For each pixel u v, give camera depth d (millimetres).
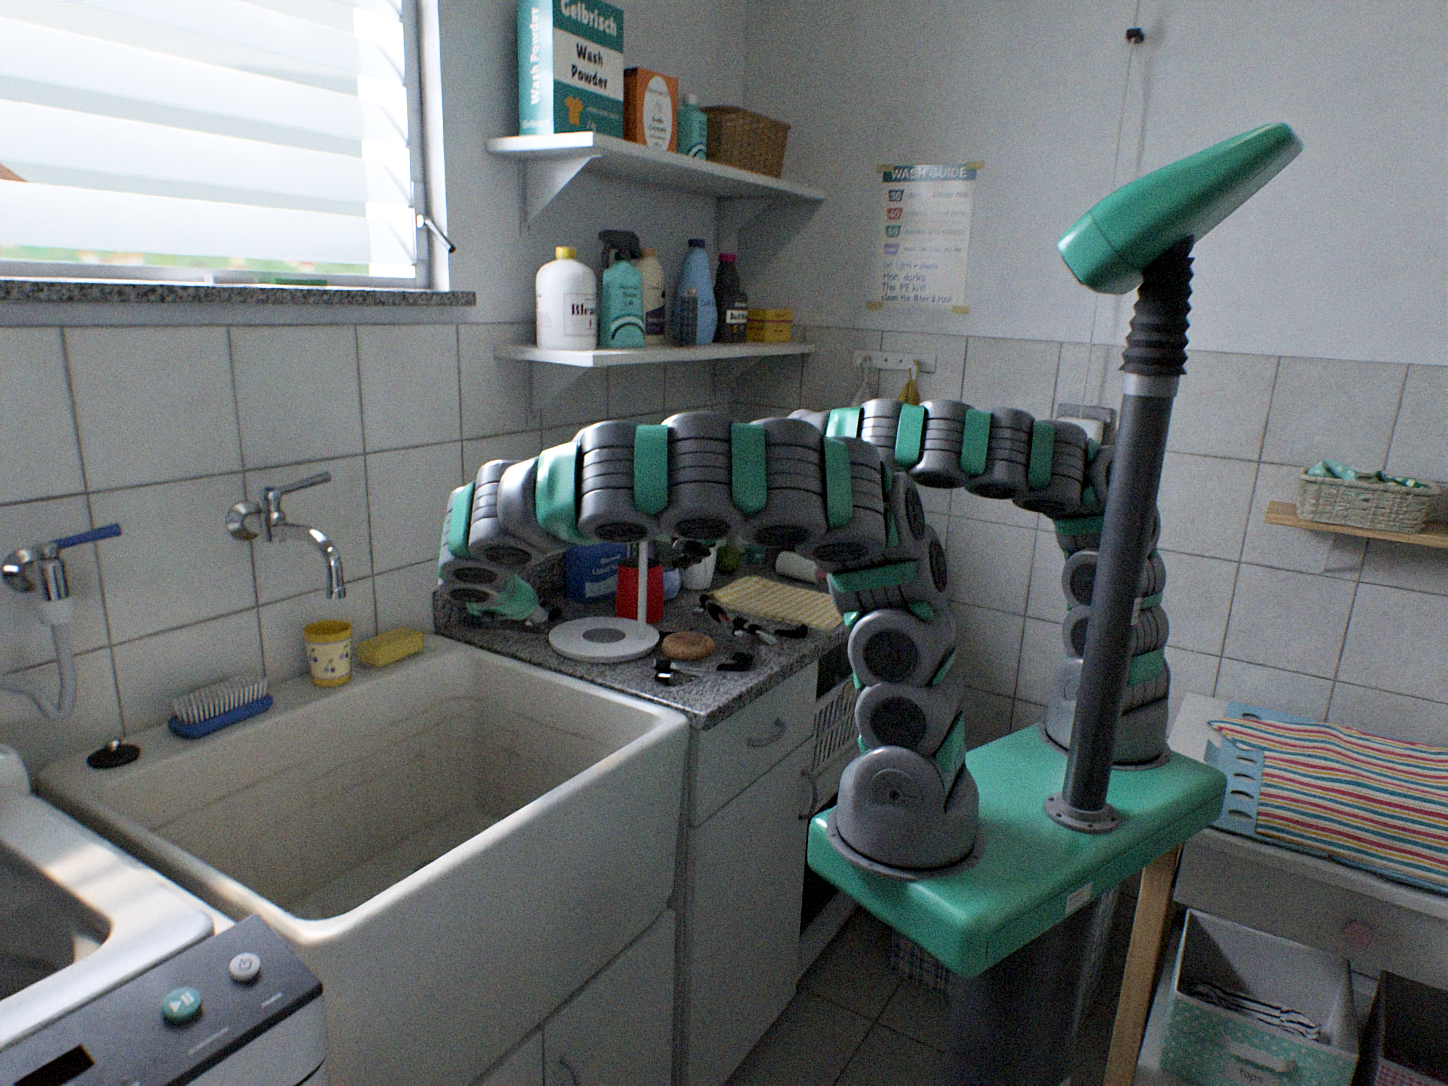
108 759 1148
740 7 2109
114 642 1199
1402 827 1409
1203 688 1920
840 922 2147
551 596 1852
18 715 1120
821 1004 2014
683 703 1397
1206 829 1404
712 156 1874
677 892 1486
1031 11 1822
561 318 1602
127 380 1156
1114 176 1771
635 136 1693
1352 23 1569
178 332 1197
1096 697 1088
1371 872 1312
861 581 983
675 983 1534
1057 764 1280
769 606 1833
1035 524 2031
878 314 2122
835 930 2128
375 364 1457
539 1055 1212
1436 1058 1656
